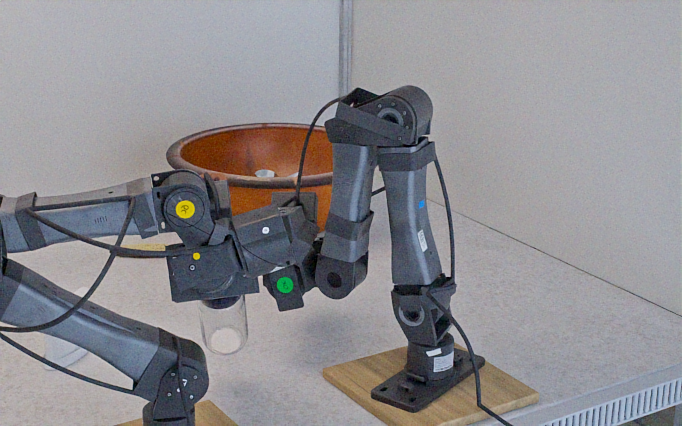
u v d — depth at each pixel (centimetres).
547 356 181.4
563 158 213.2
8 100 229.4
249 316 193.9
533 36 214.4
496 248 223.8
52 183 239.0
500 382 169.9
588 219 210.5
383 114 156.3
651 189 196.7
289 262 144.1
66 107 236.0
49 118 234.8
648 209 198.0
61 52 232.2
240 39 252.1
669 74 189.3
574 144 210.3
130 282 206.5
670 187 193.1
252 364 177.8
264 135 241.9
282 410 164.8
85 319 139.4
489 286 206.7
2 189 233.9
